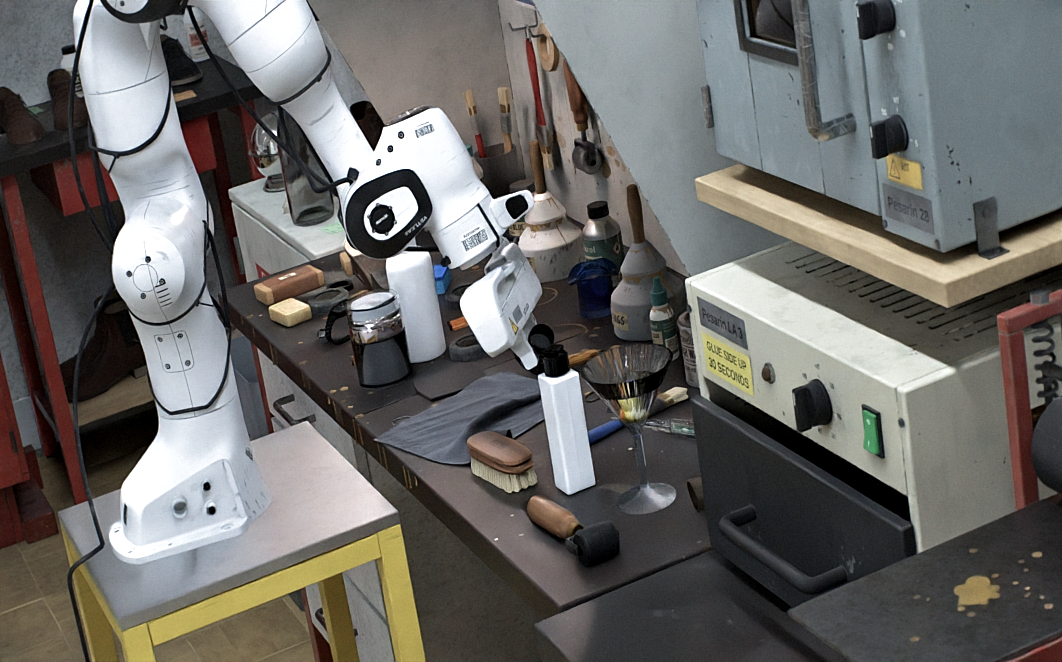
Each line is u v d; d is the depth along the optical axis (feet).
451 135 8.707
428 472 9.442
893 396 6.579
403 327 10.507
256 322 11.821
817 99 6.697
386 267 10.647
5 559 17.852
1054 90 6.522
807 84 6.677
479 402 10.049
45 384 19.486
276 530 9.126
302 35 8.537
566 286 11.316
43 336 18.040
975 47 6.374
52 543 17.958
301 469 9.684
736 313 7.483
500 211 8.786
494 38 12.639
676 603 7.874
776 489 7.416
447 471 9.409
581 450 8.899
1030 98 6.492
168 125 8.850
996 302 6.995
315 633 12.990
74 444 18.338
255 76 8.586
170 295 8.751
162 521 9.150
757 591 7.832
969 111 6.412
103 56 8.687
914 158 6.492
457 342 10.700
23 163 17.549
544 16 8.447
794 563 7.431
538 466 9.258
